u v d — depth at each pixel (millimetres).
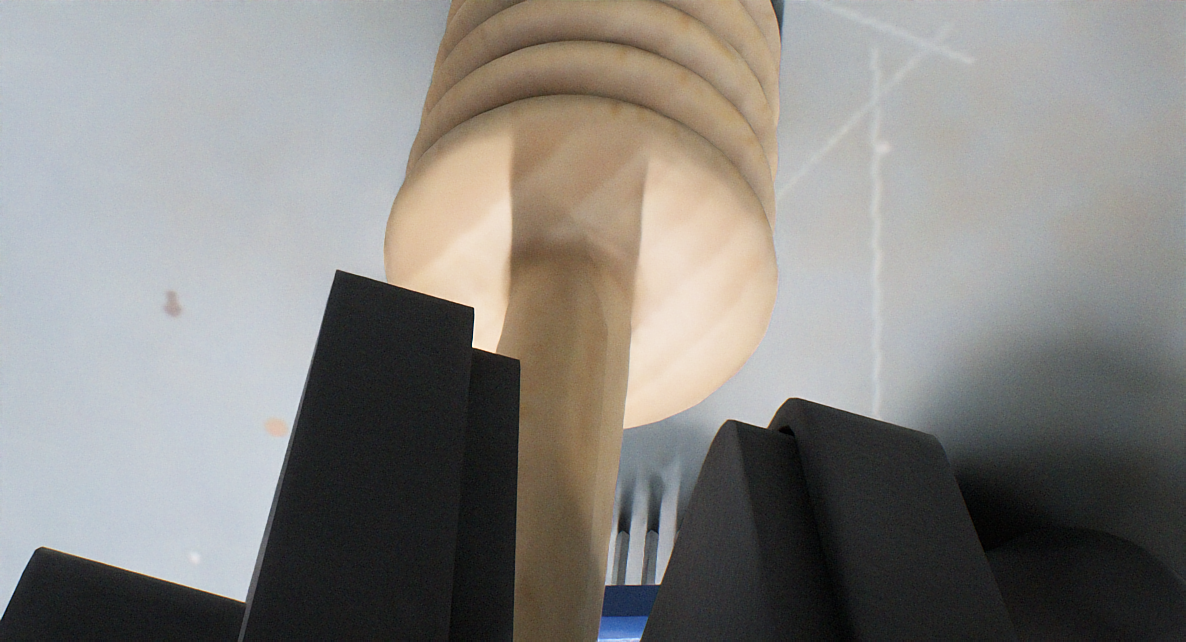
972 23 122
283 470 65
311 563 53
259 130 136
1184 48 121
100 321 147
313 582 53
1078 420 137
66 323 148
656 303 105
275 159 137
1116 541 131
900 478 68
